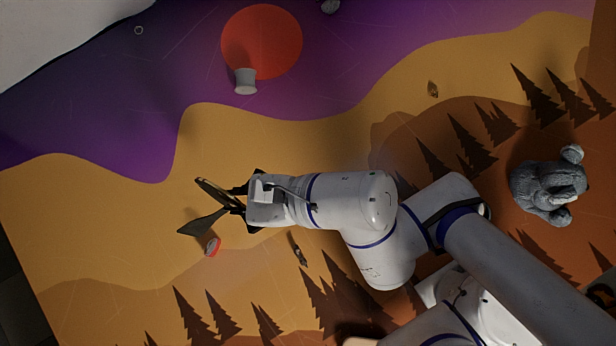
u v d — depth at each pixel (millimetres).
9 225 1308
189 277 1265
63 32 1325
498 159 1301
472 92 1341
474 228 772
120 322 1247
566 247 1248
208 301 1251
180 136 1343
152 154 1335
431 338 905
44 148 1349
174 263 1273
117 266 1276
